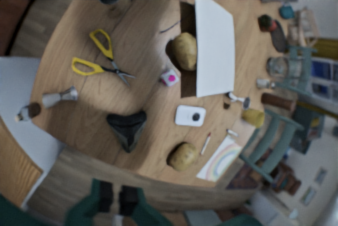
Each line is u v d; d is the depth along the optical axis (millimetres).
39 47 699
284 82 596
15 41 547
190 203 1719
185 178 467
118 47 291
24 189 250
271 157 553
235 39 370
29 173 253
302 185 1867
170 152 411
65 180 1073
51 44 231
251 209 2386
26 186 253
